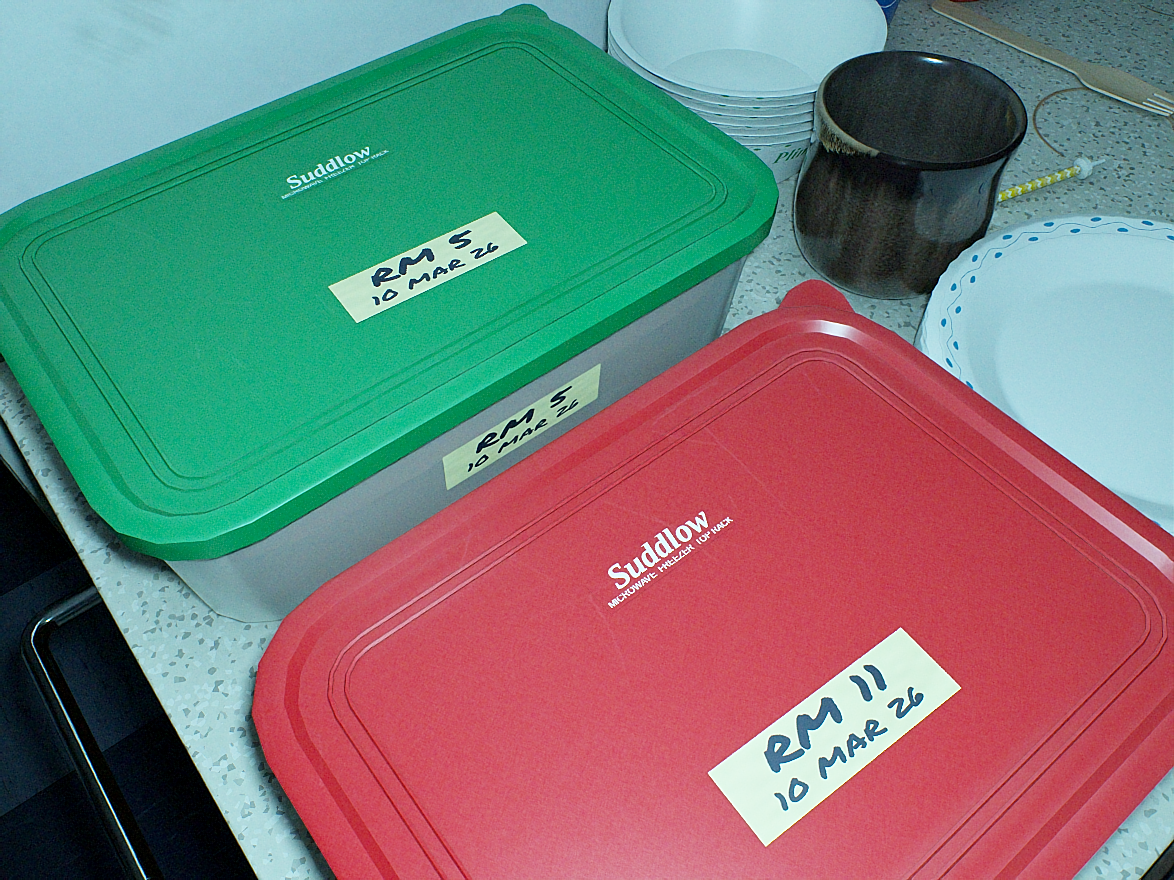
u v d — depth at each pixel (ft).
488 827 0.796
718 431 1.044
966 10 1.992
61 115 1.284
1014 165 1.695
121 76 1.302
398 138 1.319
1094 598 0.921
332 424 1.019
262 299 1.132
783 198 1.643
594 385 1.229
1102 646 0.891
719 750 0.834
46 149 1.299
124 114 1.336
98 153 1.347
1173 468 1.192
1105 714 0.852
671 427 1.048
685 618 0.910
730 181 1.260
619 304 1.112
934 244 1.362
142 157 1.280
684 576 0.937
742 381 1.087
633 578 0.935
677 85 1.482
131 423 1.021
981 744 0.836
